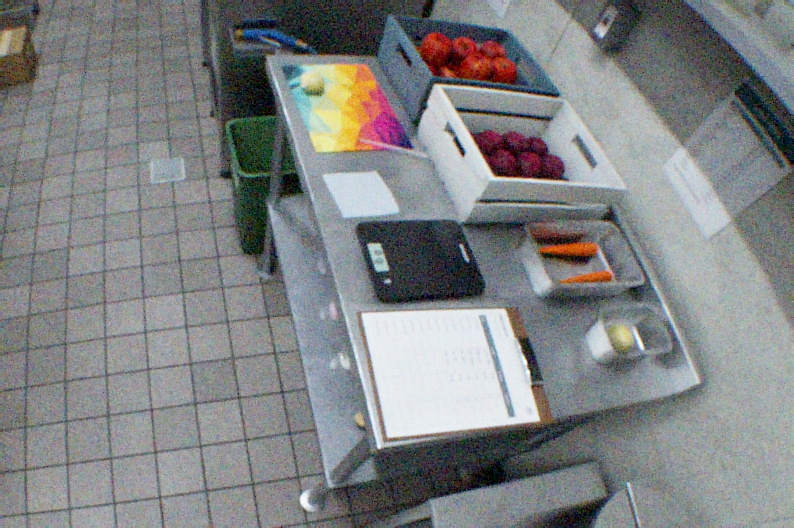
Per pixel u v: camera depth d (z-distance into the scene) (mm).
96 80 2262
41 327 1714
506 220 841
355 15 1337
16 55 2078
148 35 2449
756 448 627
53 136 2086
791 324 535
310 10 1307
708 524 740
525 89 856
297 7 1292
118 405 1627
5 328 1705
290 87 965
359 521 1540
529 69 1016
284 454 1603
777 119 469
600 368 763
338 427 1223
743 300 620
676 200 716
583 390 744
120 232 1884
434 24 939
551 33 897
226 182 2011
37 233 1867
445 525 932
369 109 954
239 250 1880
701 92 589
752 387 626
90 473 1540
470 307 784
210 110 2191
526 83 950
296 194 1492
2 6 2345
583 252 824
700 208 666
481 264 820
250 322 1768
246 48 1284
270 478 1572
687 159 663
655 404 864
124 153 2053
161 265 1835
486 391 724
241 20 1312
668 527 641
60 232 1873
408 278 773
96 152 2050
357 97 968
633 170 801
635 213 826
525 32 981
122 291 1785
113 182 1983
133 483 1538
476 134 959
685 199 693
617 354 701
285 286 1375
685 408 784
